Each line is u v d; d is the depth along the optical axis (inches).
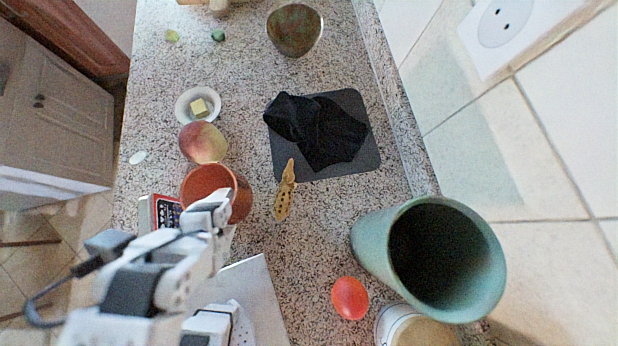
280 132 15.84
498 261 7.67
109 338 3.98
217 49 18.75
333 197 14.53
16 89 36.66
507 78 8.19
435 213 9.74
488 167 9.38
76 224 49.38
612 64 5.56
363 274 13.05
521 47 7.25
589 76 6.00
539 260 7.88
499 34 7.88
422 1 11.93
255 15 19.90
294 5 17.28
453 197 11.64
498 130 8.72
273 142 15.82
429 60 12.04
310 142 15.26
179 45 18.99
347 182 14.83
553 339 7.78
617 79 5.51
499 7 7.75
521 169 8.07
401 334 9.83
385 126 16.08
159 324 4.15
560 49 6.52
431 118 12.51
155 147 15.98
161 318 4.63
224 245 8.37
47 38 45.70
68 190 46.60
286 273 13.16
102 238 7.05
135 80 17.92
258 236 13.87
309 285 12.93
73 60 51.60
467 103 10.00
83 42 47.69
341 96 16.91
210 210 7.79
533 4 6.76
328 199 14.50
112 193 51.45
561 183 6.94
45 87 41.59
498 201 9.13
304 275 13.11
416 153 13.59
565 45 6.40
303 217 14.17
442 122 11.78
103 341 3.96
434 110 12.18
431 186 12.65
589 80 6.01
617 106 5.57
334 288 11.87
